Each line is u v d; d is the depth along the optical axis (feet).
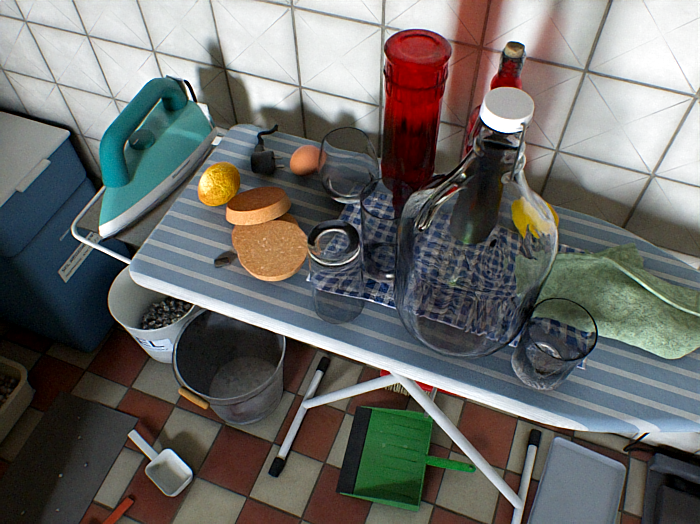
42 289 4.761
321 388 5.510
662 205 3.120
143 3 3.321
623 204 3.210
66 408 5.368
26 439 5.212
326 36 3.055
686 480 4.934
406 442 5.200
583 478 5.020
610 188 3.158
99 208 3.090
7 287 4.917
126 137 2.813
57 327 5.296
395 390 5.498
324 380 5.557
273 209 2.789
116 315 5.137
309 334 2.606
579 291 2.657
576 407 2.400
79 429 5.254
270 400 5.105
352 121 3.457
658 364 2.512
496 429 5.283
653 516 4.810
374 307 2.676
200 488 4.977
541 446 5.192
